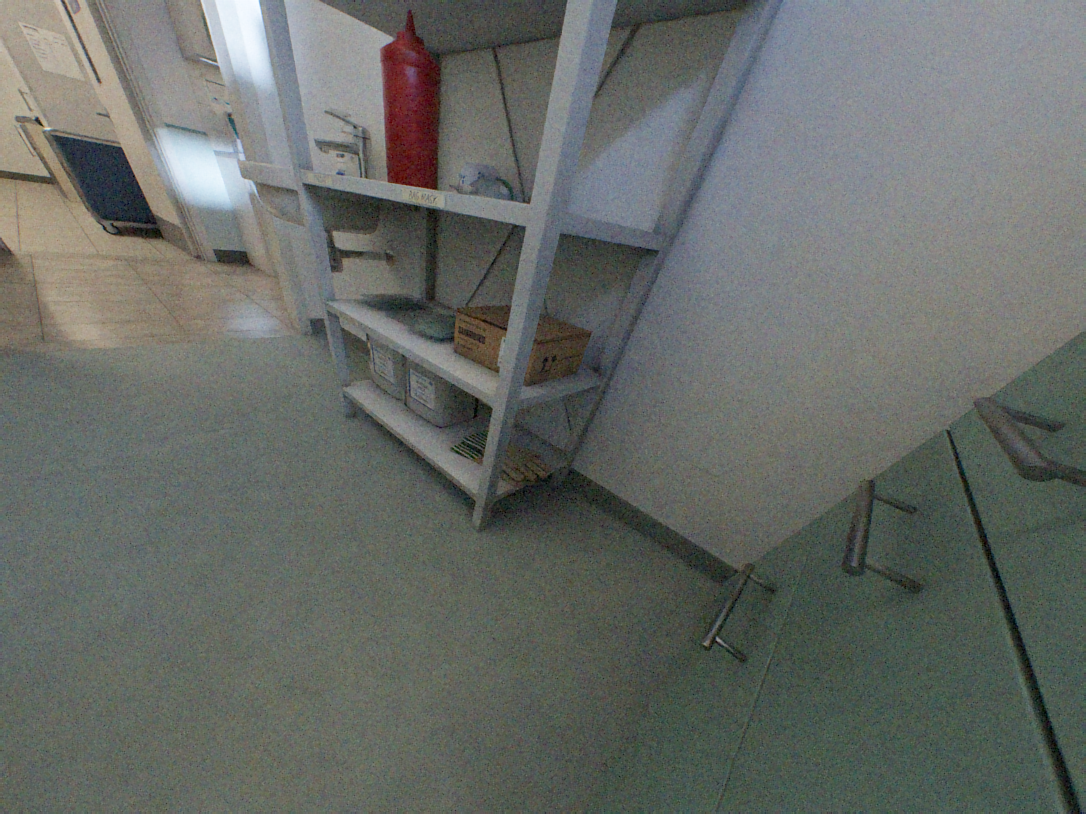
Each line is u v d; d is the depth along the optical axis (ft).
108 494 2.584
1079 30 1.045
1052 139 1.140
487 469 2.316
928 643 0.652
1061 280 1.232
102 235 9.705
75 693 1.631
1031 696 0.463
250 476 2.962
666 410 2.451
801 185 1.563
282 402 4.008
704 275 1.958
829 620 0.980
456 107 2.583
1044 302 1.273
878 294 1.541
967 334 1.421
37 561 2.103
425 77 1.609
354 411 3.940
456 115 2.611
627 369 2.524
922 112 1.281
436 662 1.985
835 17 1.322
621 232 1.631
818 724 0.716
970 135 1.235
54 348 4.212
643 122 1.858
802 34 1.390
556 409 3.174
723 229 1.816
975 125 1.221
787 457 2.055
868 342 1.625
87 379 3.777
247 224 8.442
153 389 3.817
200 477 2.864
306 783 1.506
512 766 1.660
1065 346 1.101
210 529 2.473
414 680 1.894
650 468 2.745
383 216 3.727
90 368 3.968
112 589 2.038
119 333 4.822
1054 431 0.829
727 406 2.164
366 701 1.782
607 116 1.958
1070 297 1.234
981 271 1.336
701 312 2.046
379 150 3.342
